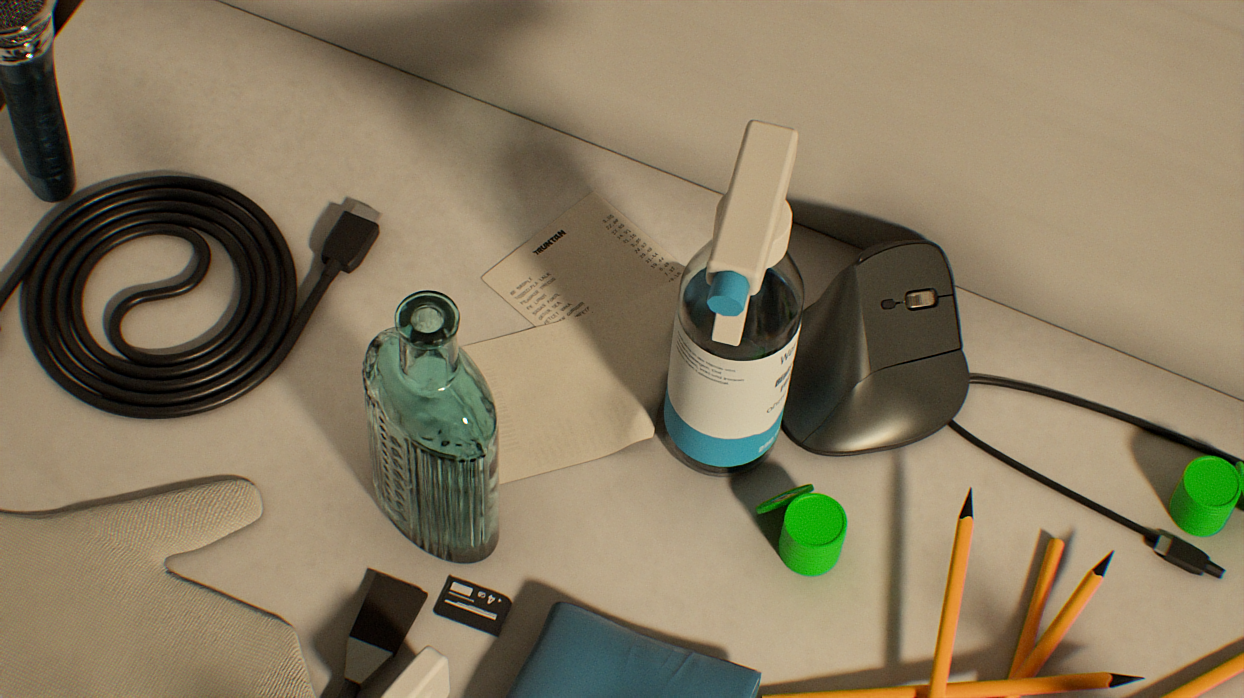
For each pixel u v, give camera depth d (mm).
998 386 1162
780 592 1098
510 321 1170
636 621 1087
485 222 1200
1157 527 1124
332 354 1155
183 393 1133
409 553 1101
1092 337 1178
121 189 1196
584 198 1209
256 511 1103
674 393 1090
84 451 1121
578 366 1156
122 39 1253
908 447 1141
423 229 1196
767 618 1091
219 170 1210
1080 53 1017
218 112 1230
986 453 1141
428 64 1236
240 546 1098
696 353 1043
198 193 1195
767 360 1038
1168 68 1000
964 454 1141
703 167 1205
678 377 1074
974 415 1152
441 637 1079
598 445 1134
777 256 993
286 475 1119
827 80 1107
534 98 1220
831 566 1103
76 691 1047
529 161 1221
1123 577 1109
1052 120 1061
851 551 1111
